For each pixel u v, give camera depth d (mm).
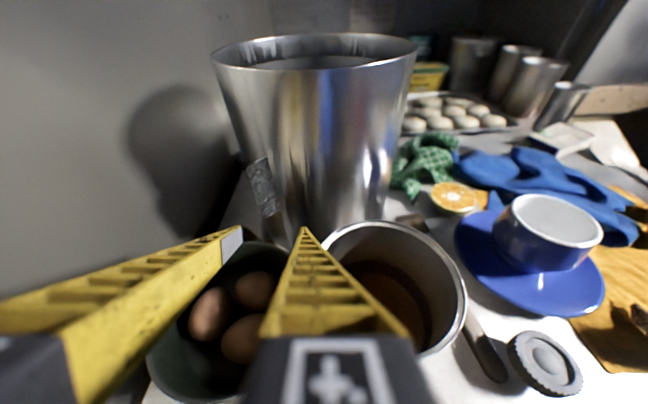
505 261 282
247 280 243
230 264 276
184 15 335
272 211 245
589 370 217
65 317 62
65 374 52
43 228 159
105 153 206
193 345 227
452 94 768
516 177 415
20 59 150
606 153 471
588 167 457
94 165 196
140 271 90
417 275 237
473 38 741
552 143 476
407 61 175
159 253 105
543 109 553
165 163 283
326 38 290
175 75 309
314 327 63
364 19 949
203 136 375
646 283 276
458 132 567
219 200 422
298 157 194
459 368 222
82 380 56
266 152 202
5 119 142
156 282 81
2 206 140
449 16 948
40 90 161
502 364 215
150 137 260
